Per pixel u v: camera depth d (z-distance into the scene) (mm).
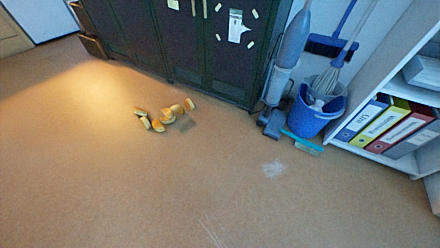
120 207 779
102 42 1515
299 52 726
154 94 1325
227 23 828
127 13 1117
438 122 705
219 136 1068
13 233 702
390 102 759
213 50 978
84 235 704
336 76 918
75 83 1391
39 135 1035
